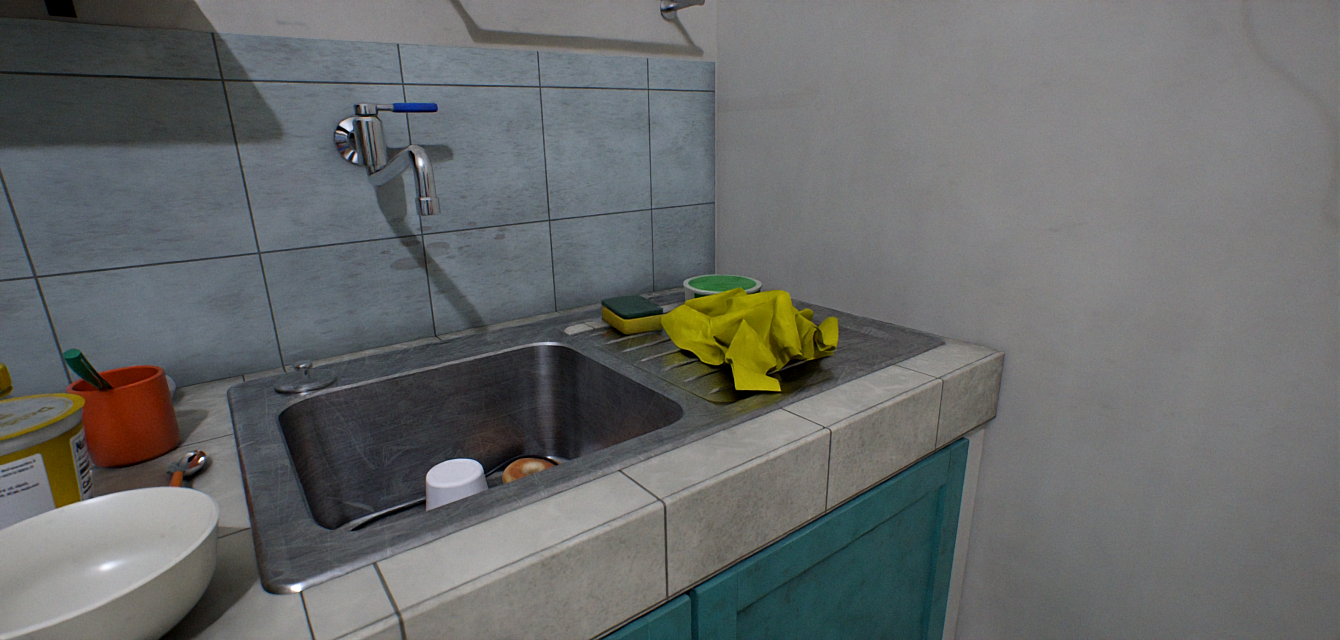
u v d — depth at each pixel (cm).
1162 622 75.6
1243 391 65.3
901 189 92.4
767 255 117.2
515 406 90.7
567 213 105.5
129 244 72.3
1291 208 59.9
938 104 85.3
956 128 84.0
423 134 88.9
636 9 105.5
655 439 61.1
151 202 72.7
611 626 50.4
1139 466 74.3
